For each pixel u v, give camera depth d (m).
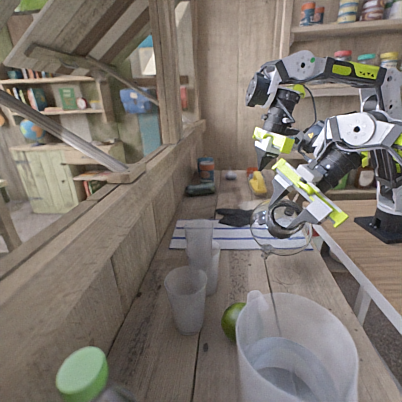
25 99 2.591
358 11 1.480
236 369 0.392
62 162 2.676
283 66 0.500
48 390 0.293
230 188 1.165
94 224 0.332
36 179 2.796
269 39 1.583
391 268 0.587
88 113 2.738
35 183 2.824
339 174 0.470
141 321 0.484
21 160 2.716
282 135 0.568
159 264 0.650
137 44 1.575
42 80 2.429
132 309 0.512
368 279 0.576
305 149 0.535
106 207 0.375
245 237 0.751
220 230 0.796
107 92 2.560
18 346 0.213
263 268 0.619
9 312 0.204
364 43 1.541
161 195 0.777
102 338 0.415
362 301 1.130
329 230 0.761
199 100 1.731
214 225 0.829
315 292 0.536
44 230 0.311
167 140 0.875
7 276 0.232
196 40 1.559
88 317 0.373
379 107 0.554
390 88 0.544
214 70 1.690
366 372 0.380
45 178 2.779
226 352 0.419
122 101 2.523
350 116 0.422
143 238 0.613
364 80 0.519
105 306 0.425
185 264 0.646
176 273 0.614
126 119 2.721
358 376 0.375
